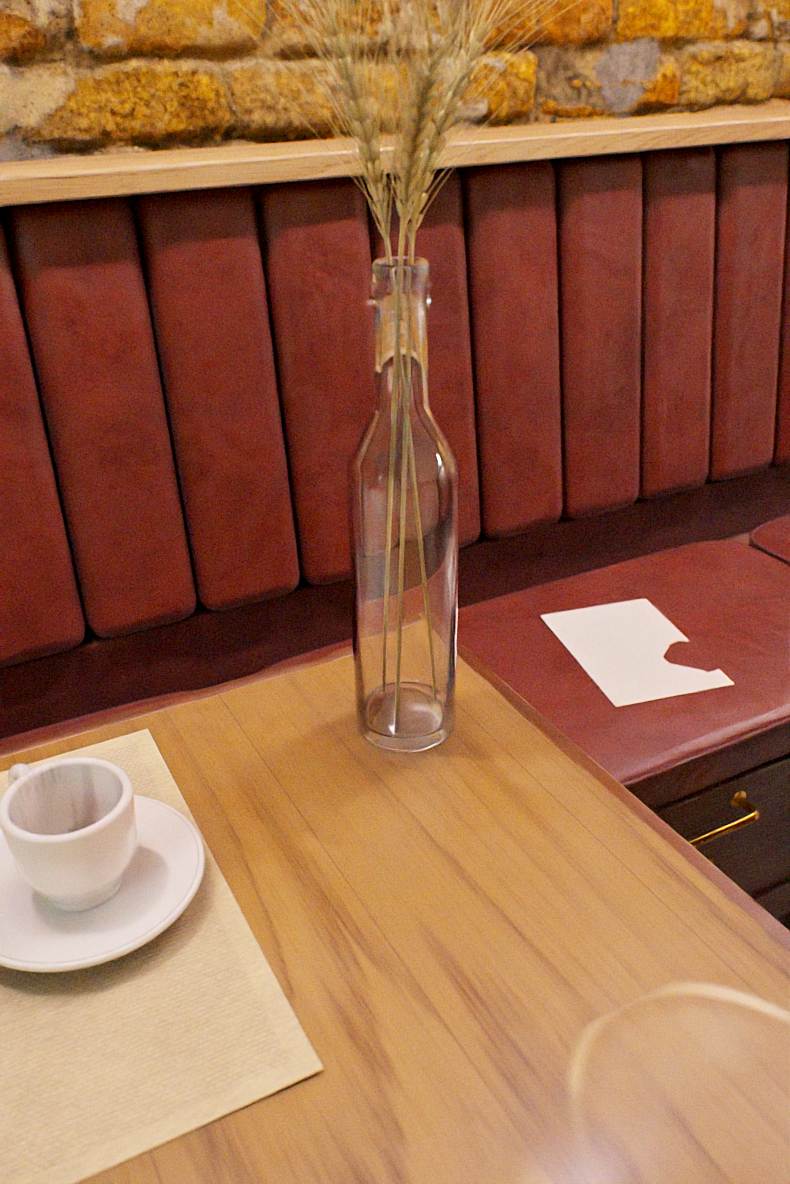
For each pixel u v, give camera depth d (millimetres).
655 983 469
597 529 1515
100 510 1146
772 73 1550
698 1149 400
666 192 1369
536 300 1323
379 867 537
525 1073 431
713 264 1449
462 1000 463
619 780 1054
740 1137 404
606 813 570
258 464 1212
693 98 1500
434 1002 463
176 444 1181
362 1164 398
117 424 1128
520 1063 435
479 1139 406
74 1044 447
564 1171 394
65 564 1148
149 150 1189
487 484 1383
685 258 1414
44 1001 467
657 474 1503
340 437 1249
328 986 471
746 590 1384
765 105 1570
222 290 1133
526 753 618
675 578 1414
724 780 1144
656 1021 452
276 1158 400
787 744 1162
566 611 1344
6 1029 454
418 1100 421
